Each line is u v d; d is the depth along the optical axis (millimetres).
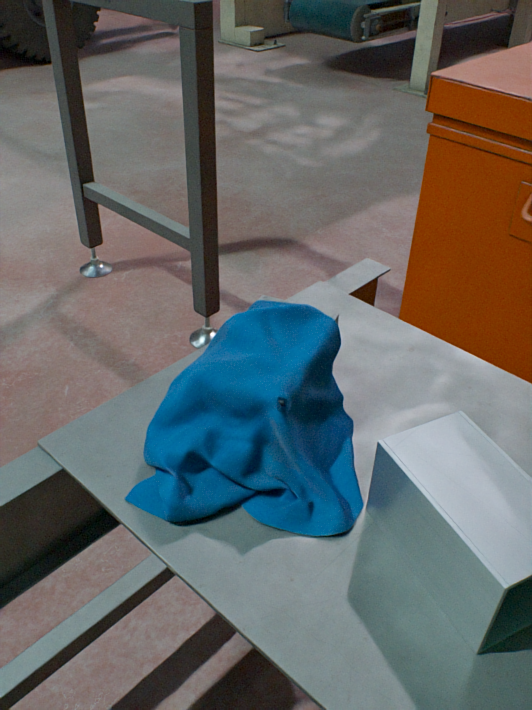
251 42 3478
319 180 2104
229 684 825
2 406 1223
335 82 3022
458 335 1081
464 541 422
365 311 775
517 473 470
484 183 931
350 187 2067
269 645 446
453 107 904
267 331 581
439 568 458
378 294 1569
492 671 435
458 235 998
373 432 614
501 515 439
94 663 841
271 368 551
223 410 548
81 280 1584
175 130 2444
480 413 639
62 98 1357
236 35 3517
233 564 496
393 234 1819
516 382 678
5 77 2969
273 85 2954
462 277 1026
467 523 433
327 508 530
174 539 513
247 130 2464
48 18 1267
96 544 987
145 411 628
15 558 606
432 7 2713
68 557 638
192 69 1053
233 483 548
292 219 1875
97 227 1547
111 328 1430
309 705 807
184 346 1385
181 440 540
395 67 3275
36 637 866
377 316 768
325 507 532
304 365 560
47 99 2715
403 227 1855
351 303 788
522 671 435
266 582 485
